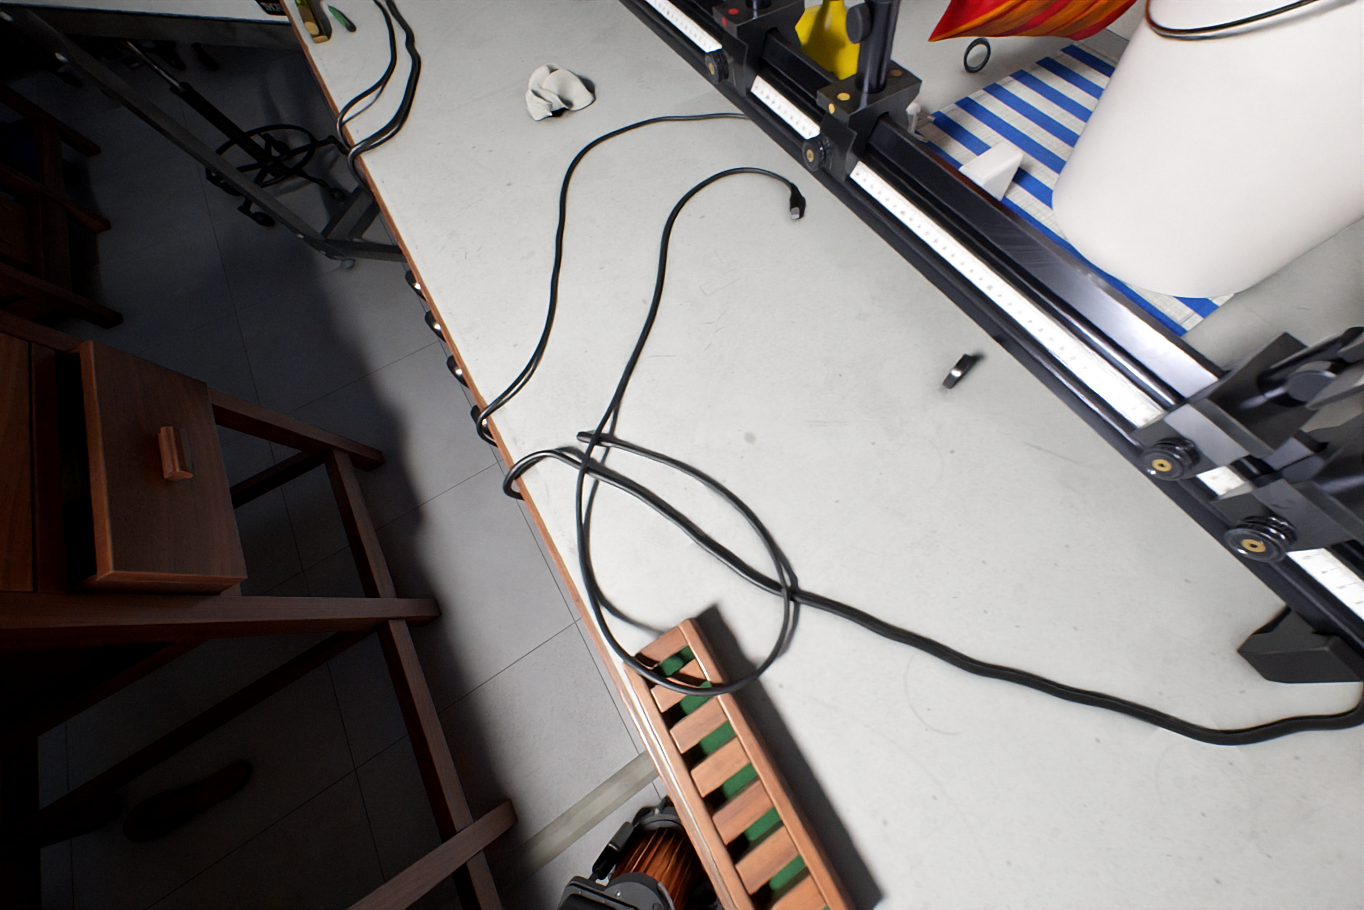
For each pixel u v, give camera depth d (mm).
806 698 248
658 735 225
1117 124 306
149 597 614
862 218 350
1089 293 254
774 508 292
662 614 267
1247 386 209
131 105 1039
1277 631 247
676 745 224
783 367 336
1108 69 481
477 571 1135
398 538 1171
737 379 332
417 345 1420
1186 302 353
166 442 698
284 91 1985
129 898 887
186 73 2051
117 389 698
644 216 402
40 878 823
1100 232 348
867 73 292
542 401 326
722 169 426
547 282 372
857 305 359
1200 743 238
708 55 363
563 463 306
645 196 413
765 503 293
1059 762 235
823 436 312
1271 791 229
